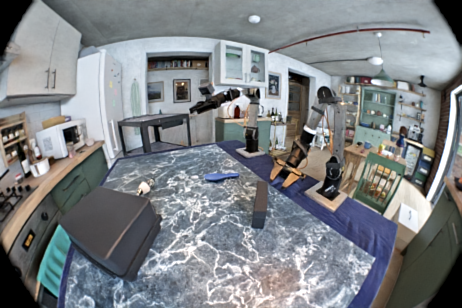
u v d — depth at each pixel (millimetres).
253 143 946
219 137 2212
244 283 214
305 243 303
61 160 503
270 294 182
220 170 742
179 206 463
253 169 755
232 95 671
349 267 188
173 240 320
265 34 1622
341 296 125
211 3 895
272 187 587
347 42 1202
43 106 396
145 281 183
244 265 261
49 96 371
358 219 333
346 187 1730
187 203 483
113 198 287
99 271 150
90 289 88
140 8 703
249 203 492
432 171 757
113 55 1243
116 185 535
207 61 2966
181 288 190
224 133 2018
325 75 3246
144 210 281
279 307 148
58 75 400
